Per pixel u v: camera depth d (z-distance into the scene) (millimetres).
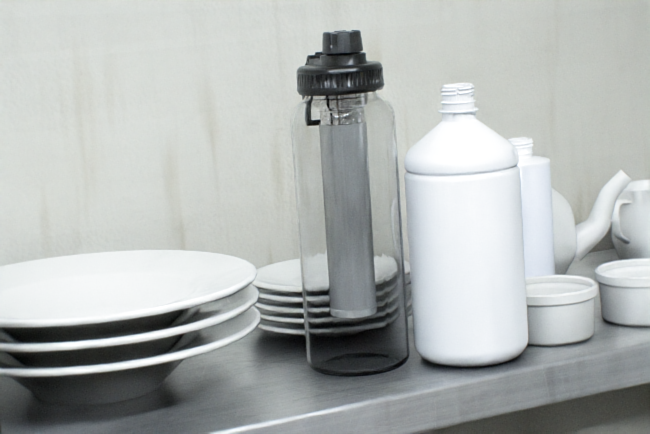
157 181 1537
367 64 1291
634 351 1358
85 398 1283
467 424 1727
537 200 1458
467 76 1677
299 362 1377
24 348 1200
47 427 1235
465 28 1670
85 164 1503
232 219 1576
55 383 1265
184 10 1529
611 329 1418
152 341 1269
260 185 1586
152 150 1531
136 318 1227
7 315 1337
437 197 1295
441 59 1661
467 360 1312
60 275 1410
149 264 1420
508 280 1310
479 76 1684
